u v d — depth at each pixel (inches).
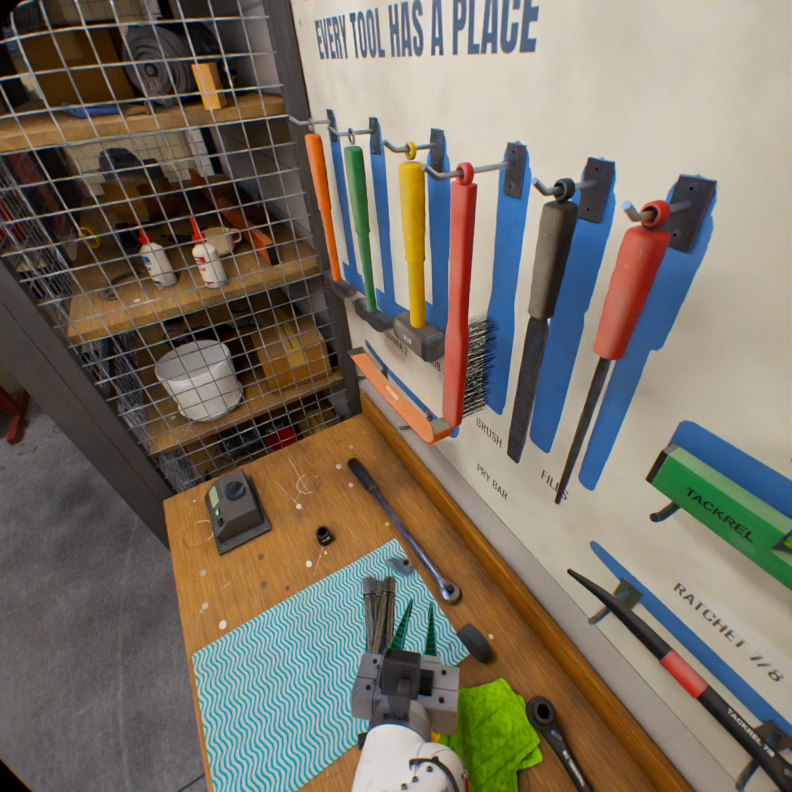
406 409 34.11
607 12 11.34
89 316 36.86
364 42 21.78
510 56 14.51
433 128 19.47
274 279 40.83
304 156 34.65
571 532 22.47
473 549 36.83
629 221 13.06
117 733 57.63
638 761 25.66
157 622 68.86
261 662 31.66
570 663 28.69
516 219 17.23
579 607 26.29
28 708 60.20
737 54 9.35
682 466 12.95
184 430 46.38
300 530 40.31
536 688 29.49
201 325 61.86
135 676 62.96
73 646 66.69
